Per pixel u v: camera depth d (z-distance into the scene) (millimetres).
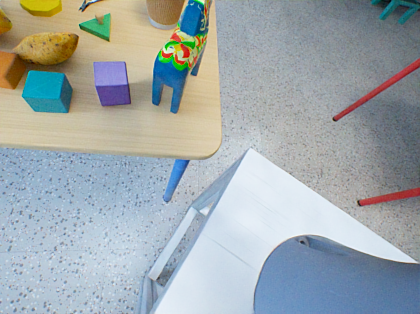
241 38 1676
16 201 916
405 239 1293
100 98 388
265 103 1465
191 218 920
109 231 952
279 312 294
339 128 1534
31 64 411
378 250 422
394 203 1382
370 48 2054
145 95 442
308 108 1542
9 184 934
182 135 425
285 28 1863
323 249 348
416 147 1645
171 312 307
